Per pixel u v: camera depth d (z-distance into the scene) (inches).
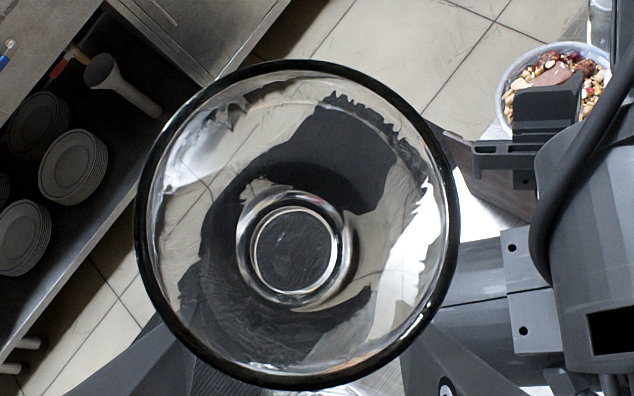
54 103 72.23
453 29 62.60
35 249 64.93
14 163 75.63
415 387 4.26
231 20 62.04
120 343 66.31
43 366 70.03
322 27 70.76
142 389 3.51
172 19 54.98
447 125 58.71
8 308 66.15
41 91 74.12
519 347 7.52
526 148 11.61
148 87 69.74
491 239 9.09
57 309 72.47
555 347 7.26
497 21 60.65
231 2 60.74
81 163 66.66
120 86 61.17
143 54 72.44
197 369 60.48
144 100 64.43
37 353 71.22
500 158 11.55
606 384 6.91
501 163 11.62
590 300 5.20
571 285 5.49
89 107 73.18
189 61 60.78
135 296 67.88
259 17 64.64
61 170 67.73
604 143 5.36
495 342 8.19
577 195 5.53
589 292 5.23
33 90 77.64
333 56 68.36
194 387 59.90
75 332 69.82
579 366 5.46
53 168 68.35
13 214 68.83
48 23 48.15
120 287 69.37
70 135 68.54
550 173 5.98
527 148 11.60
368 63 65.79
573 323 5.43
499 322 8.12
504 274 8.27
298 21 72.85
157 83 69.31
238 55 65.25
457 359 3.82
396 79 63.38
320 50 69.55
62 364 68.86
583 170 5.51
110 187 66.22
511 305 7.75
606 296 5.05
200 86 65.96
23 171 74.19
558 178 5.48
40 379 69.49
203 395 59.16
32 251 64.61
